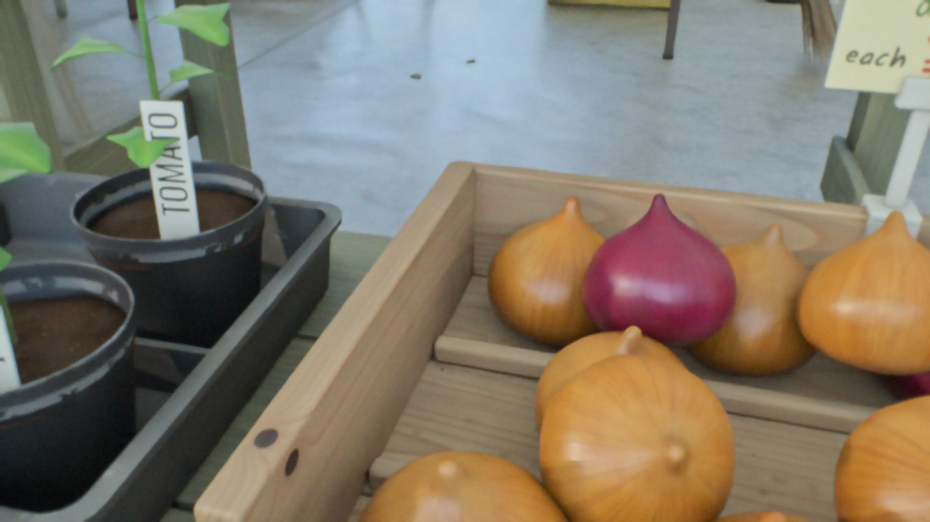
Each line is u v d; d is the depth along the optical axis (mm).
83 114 935
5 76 545
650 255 306
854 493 230
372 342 288
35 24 873
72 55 335
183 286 355
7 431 259
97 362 268
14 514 241
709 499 233
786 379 366
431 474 230
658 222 319
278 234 439
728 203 383
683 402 235
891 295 286
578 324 357
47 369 275
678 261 303
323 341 272
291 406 242
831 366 375
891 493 219
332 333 276
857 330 292
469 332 397
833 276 303
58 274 322
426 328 359
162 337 374
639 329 285
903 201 364
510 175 407
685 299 300
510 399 352
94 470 292
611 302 311
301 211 429
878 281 290
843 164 668
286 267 371
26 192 467
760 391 340
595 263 324
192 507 313
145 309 363
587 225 372
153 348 349
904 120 664
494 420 340
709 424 236
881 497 221
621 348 286
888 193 364
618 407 235
